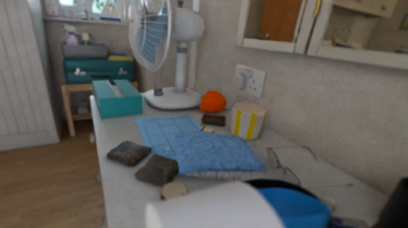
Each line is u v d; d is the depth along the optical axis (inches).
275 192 13.32
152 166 15.65
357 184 16.53
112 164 16.27
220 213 6.72
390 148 15.59
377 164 16.43
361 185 16.45
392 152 15.51
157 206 7.07
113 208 12.39
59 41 78.03
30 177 54.84
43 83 61.54
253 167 15.66
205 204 7.06
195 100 29.50
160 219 6.33
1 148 63.90
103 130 21.31
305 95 21.14
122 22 88.97
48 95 63.45
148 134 21.14
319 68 19.54
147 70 71.47
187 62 73.89
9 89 58.46
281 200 13.23
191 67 41.63
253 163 15.84
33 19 56.83
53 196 49.63
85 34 69.20
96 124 22.43
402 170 15.13
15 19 53.59
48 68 69.44
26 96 60.96
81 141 73.44
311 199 11.77
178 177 15.51
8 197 48.21
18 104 60.78
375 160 16.52
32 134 65.28
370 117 16.46
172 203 7.20
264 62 25.39
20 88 59.56
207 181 15.36
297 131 22.48
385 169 16.01
